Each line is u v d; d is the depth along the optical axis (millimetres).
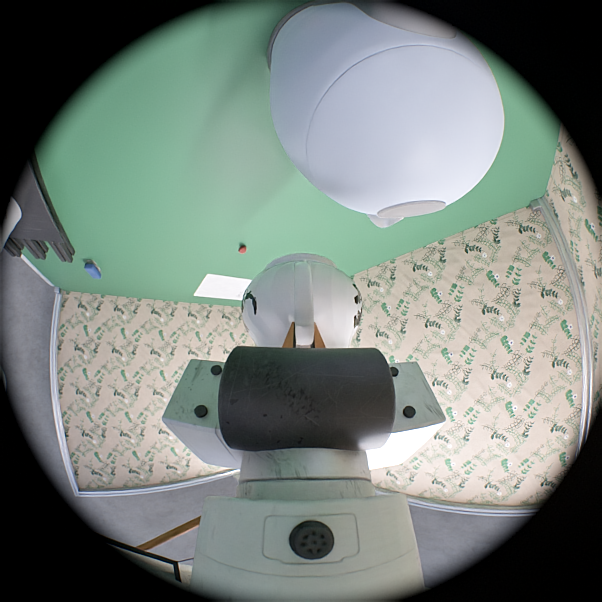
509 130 168
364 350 86
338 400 66
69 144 118
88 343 609
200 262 613
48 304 579
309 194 389
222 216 418
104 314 696
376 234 567
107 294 714
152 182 270
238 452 78
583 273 206
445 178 65
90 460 429
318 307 182
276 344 190
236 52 111
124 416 638
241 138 239
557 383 266
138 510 561
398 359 698
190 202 351
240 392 66
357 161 70
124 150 186
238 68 132
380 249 666
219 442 73
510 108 128
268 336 195
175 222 398
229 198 367
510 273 420
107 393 615
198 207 371
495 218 449
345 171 77
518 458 293
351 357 80
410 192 77
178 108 162
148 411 729
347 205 111
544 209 299
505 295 432
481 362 472
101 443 506
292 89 57
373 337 791
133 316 802
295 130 72
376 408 65
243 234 504
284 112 69
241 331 1207
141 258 507
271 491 51
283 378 70
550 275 316
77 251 362
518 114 130
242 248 542
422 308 649
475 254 510
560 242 271
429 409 76
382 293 778
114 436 566
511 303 416
